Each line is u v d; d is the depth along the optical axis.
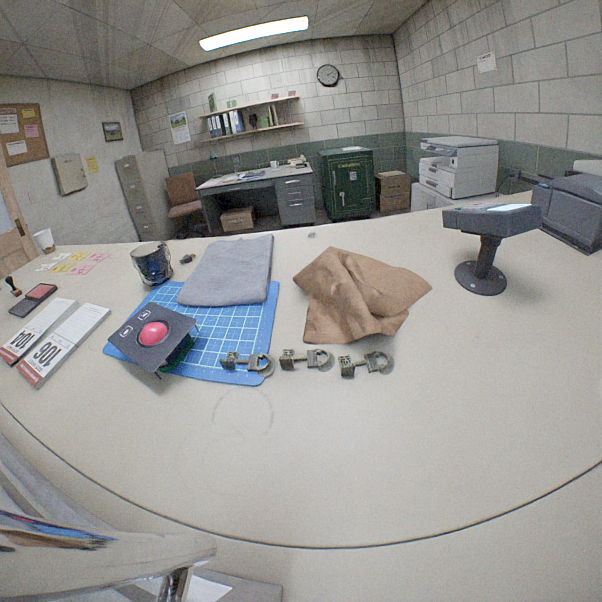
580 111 0.480
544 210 0.323
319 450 0.135
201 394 0.210
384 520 0.061
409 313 0.277
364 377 0.204
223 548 0.054
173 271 0.515
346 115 2.764
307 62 2.593
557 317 0.149
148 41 1.695
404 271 0.351
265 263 0.463
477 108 1.303
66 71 1.561
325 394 0.195
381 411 0.159
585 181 0.216
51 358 0.226
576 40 0.378
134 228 2.846
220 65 2.700
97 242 2.150
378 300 0.287
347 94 2.673
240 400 0.201
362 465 0.112
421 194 1.648
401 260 0.404
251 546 0.056
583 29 0.323
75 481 0.079
